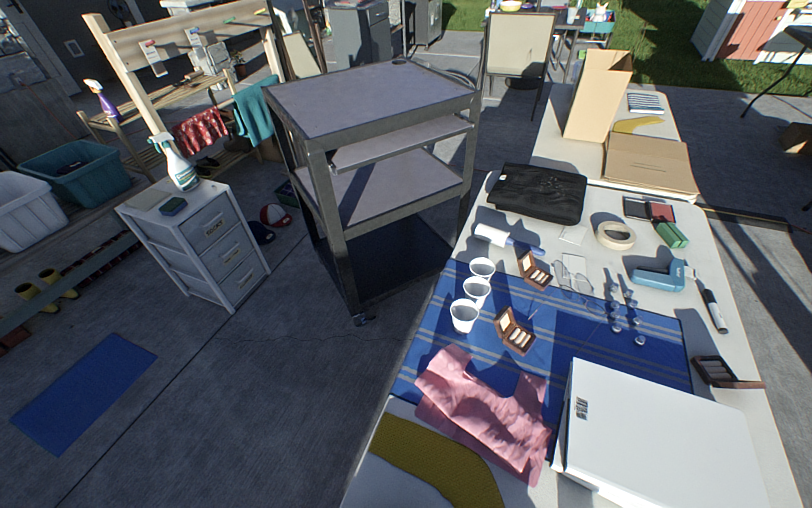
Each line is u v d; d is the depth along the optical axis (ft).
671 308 2.876
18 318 5.514
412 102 3.781
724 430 2.046
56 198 6.355
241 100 6.464
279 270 6.722
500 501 1.969
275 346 5.495
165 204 4.708
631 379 2.293
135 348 5.577
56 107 10.927
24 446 4.565
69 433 4.650
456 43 18.523
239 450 4.413
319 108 3.777
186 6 12.351
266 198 8.560
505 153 9.657
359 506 1.990
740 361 2.517
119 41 4.415
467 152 4.367
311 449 4.384
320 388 4.960
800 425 4.333
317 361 5.272
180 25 5.052
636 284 3.076
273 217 7.652
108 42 4.346
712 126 10.277
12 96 9.979
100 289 6.568
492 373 2.532
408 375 2.546
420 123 4.054
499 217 3.851
